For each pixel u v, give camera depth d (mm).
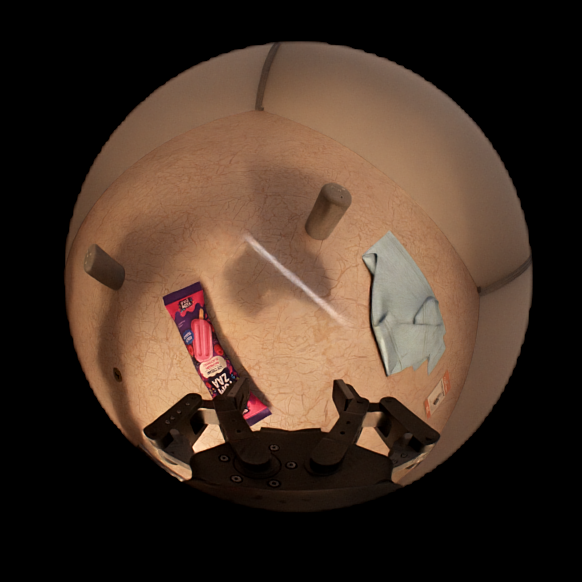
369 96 258
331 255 282
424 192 396
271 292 238
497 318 257
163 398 144
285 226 281
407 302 266
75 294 109
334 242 293
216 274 229
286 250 266
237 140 356
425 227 401
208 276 225
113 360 129
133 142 194
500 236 233
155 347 170
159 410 133
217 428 151
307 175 345
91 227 170
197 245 236
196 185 274
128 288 181
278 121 451
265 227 272
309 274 261
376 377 226
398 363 239
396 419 58
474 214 294
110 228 195
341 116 373
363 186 382
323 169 369
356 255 294
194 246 234
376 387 220
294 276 254
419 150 308
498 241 249
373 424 74
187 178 276
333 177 365
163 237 225
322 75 252
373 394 215
